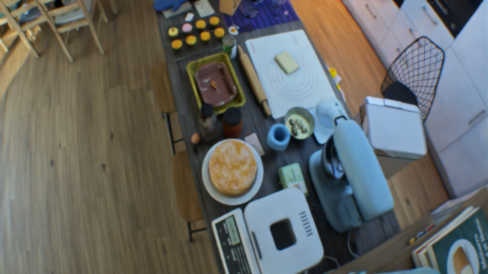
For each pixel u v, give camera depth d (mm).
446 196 2183
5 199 2044
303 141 1361
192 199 1489
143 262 1937
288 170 1228
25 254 1874
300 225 910
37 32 2862
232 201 1152
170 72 1503
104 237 1992
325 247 1160
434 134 2188
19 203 2042
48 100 2470
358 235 1180
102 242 1975
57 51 2728
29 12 2349
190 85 1471
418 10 1999
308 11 3026
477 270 455
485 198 597
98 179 2176
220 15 1690
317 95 1470
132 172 2213
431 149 2329
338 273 805
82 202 2091
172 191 2165
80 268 1880
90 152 2268
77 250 1934
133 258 1944
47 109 2428
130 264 1924
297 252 873
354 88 2615
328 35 2886
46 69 2627
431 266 488
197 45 1564
